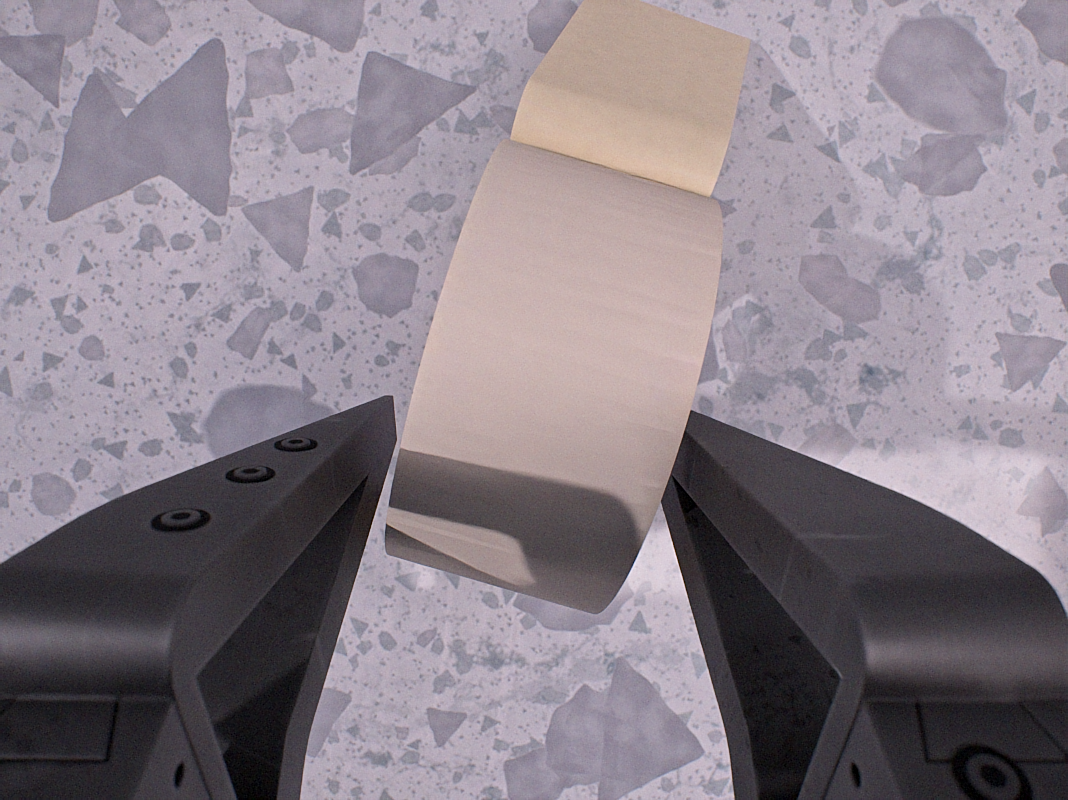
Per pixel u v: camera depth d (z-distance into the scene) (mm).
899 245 193
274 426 198
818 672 107
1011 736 69
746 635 110
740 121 191
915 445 197
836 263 194
